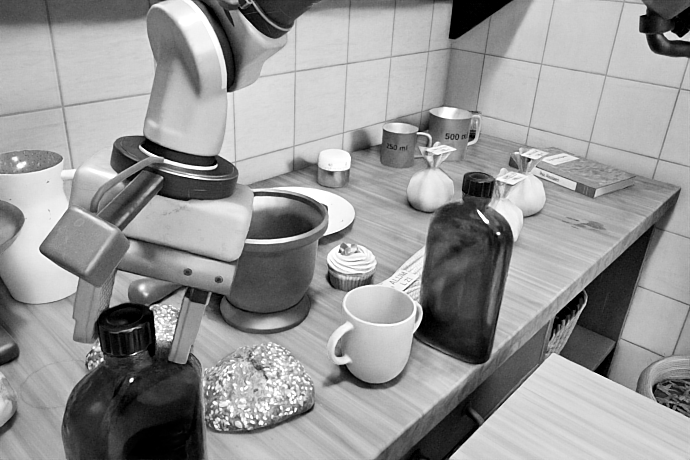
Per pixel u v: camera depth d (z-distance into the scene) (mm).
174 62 298
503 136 1484
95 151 883
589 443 541
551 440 542
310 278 695
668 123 1223
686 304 1305
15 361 623
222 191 322
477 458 518
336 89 1238
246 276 648
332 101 1241
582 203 1113
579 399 595
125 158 304
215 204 320
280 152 1176
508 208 908
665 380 1218
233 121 1061
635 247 1292
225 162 350
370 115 1354
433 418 612
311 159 1252
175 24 284
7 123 778
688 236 1261
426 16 1388
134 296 708
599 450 534
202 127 311
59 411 563
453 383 632
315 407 587
